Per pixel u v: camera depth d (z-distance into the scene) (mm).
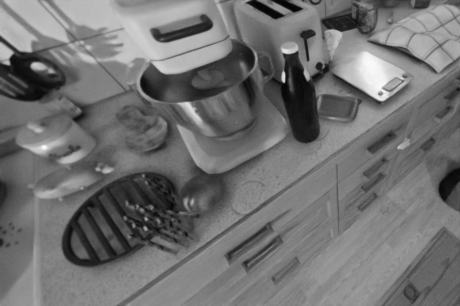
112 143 538
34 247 403
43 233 408
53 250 390
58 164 502
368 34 870
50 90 527
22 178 498
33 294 364
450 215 1330
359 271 1151
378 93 608
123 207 438
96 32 551
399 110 604
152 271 369
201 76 419
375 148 654
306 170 488
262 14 553
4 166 518
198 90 517
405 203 1378
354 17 945
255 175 481
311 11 565
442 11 872
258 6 621
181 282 435
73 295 349
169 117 386
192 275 446
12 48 434
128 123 568
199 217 414
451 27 864
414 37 733
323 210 754
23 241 415
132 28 274
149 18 275
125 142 540
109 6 539
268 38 545
